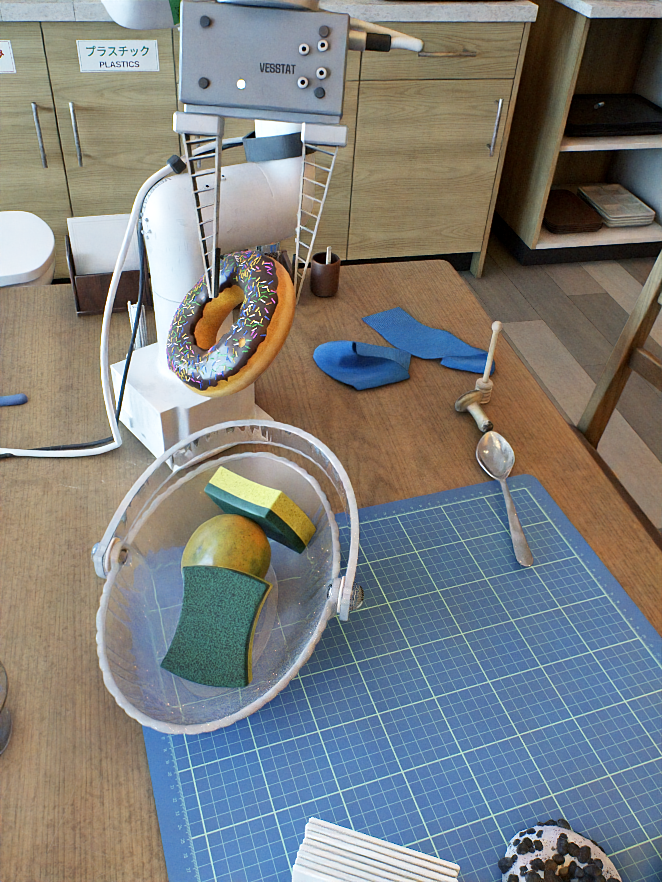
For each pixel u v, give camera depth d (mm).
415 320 1088
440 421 920
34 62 1979
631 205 2878
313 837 427
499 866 521
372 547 759
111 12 652
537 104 2552
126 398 842
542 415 939
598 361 2347
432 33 2154
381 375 964
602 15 2204
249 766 585
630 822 567
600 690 650
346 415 920
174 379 823
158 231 717
